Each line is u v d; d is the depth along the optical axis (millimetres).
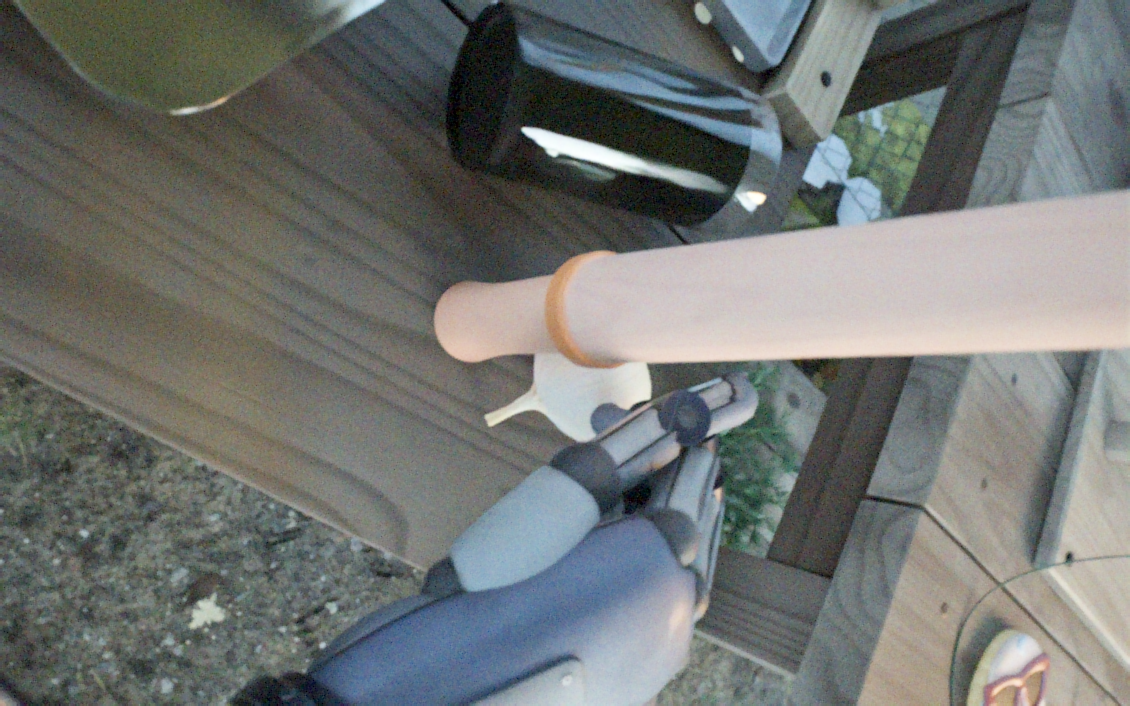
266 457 247
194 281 233
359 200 266
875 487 343
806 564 390
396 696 148
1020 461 378
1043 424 396
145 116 224
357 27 264
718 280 157
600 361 211
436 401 285
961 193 462
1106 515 428
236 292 241
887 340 130
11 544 755
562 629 162
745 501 1095
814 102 389
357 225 265
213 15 157
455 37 288
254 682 151
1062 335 107
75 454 791
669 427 198
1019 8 519
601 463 187
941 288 117
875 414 414
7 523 753
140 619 829
